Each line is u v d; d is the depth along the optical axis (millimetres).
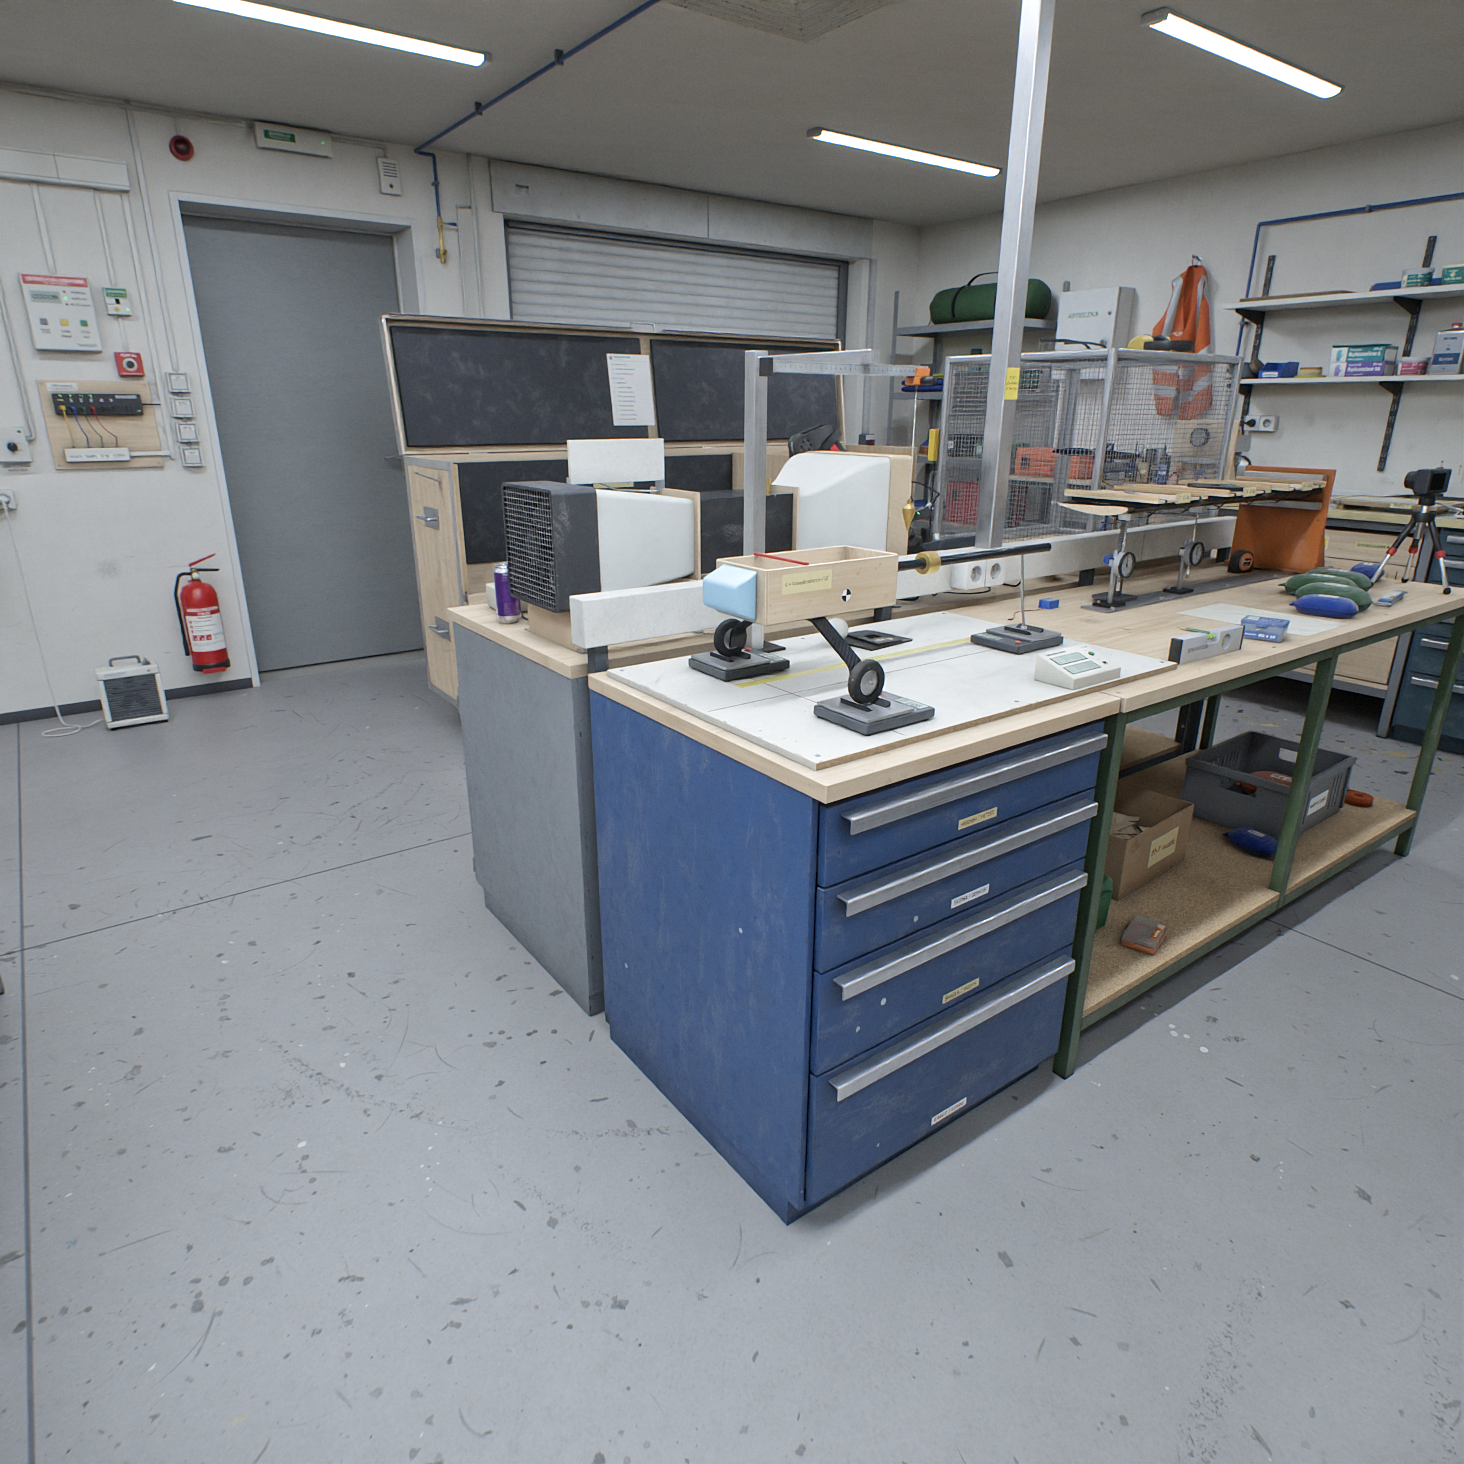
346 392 4559
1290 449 4549
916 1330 1352
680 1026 1688
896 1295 1405
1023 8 1970
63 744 3678
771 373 1354
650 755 1585
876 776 1266
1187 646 1788
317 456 4559
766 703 1509
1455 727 3574
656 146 4214
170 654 4194
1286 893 2299
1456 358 3811
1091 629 2076
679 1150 1678
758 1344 1331
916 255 6110
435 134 4039
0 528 3725
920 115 3755
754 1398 1258
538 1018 2039
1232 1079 1860
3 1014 2047
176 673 4229
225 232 4104
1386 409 4199
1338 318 4282
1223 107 3644
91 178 3559
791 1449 1197
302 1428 1220
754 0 2690
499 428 3804
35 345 3595
